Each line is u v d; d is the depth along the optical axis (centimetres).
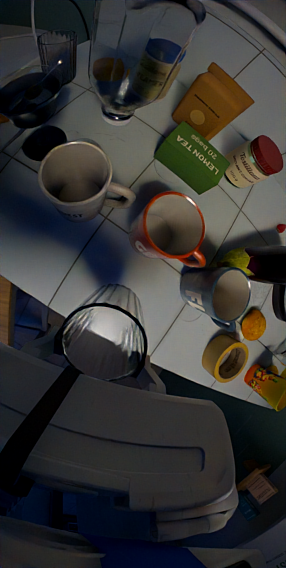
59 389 8.1
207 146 22.7
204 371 36.0
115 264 27.6
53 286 25.5
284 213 36.5
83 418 7.6
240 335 37.3
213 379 37.3
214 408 10.7
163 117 25.1
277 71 11.3
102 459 6.1
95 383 9.9
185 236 24.0
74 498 136.1
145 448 7.3
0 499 107.9
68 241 25.1
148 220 27.2
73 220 23.1
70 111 20.9
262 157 20.4
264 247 29.1
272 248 28.4
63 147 14.8
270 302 38.8
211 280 22.4
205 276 24.2
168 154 23.6
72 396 8.5
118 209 26.3
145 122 24.6
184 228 24.1
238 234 33.0
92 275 26.9
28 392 7.5
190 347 33.8
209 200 30.1
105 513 62.4
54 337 13.0
